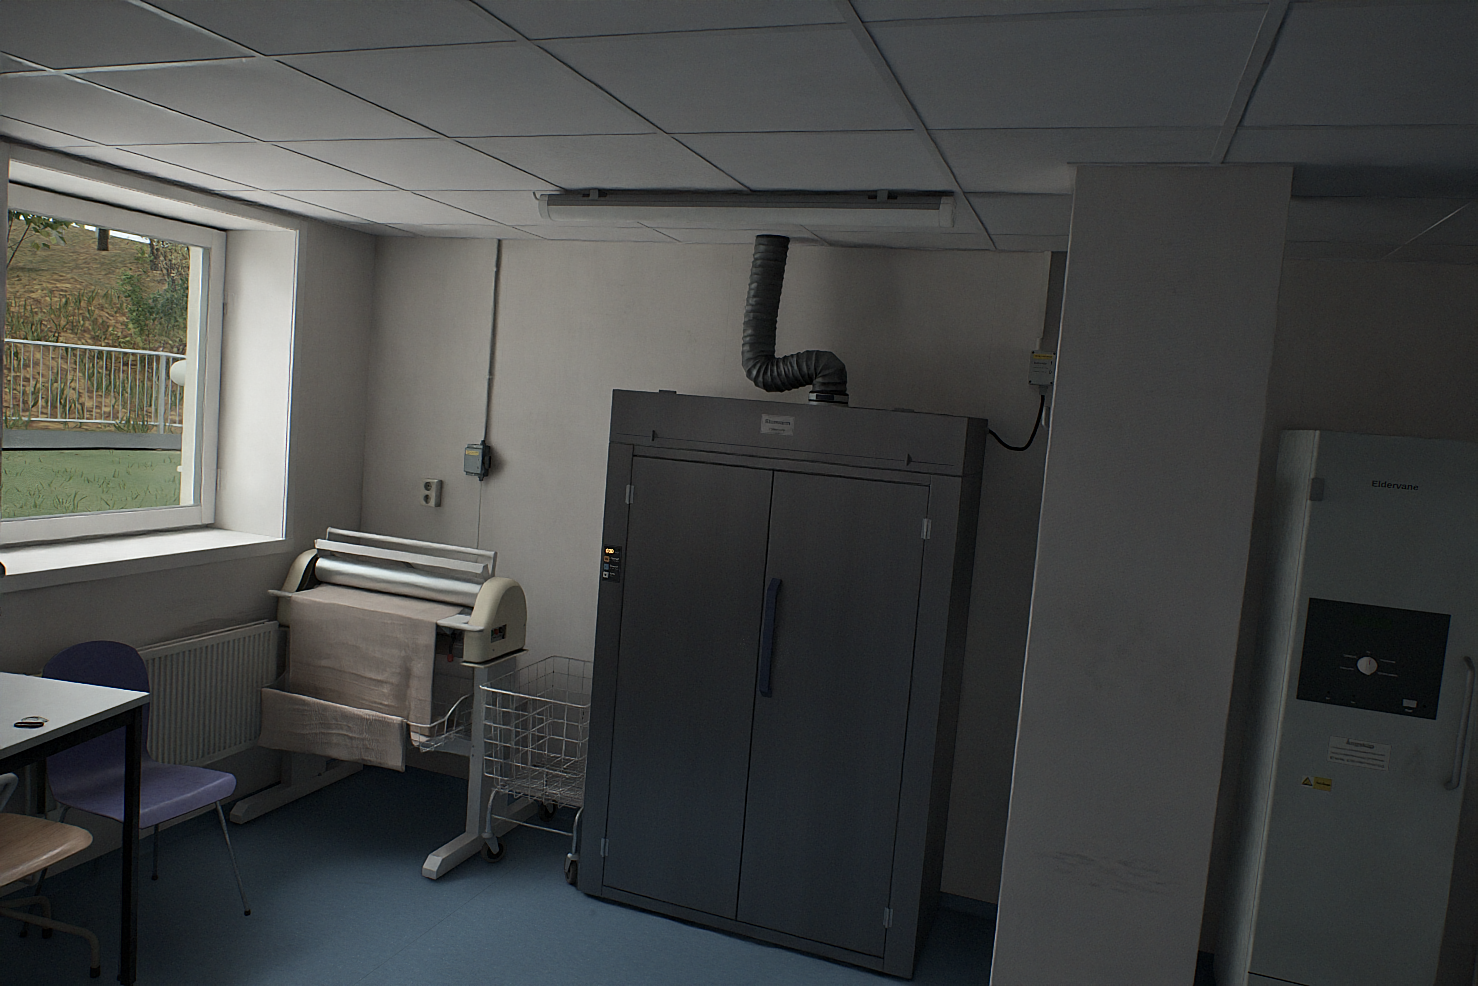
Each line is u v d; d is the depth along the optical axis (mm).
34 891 3268
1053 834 2420
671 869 3482
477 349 4321
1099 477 2345
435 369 4400
